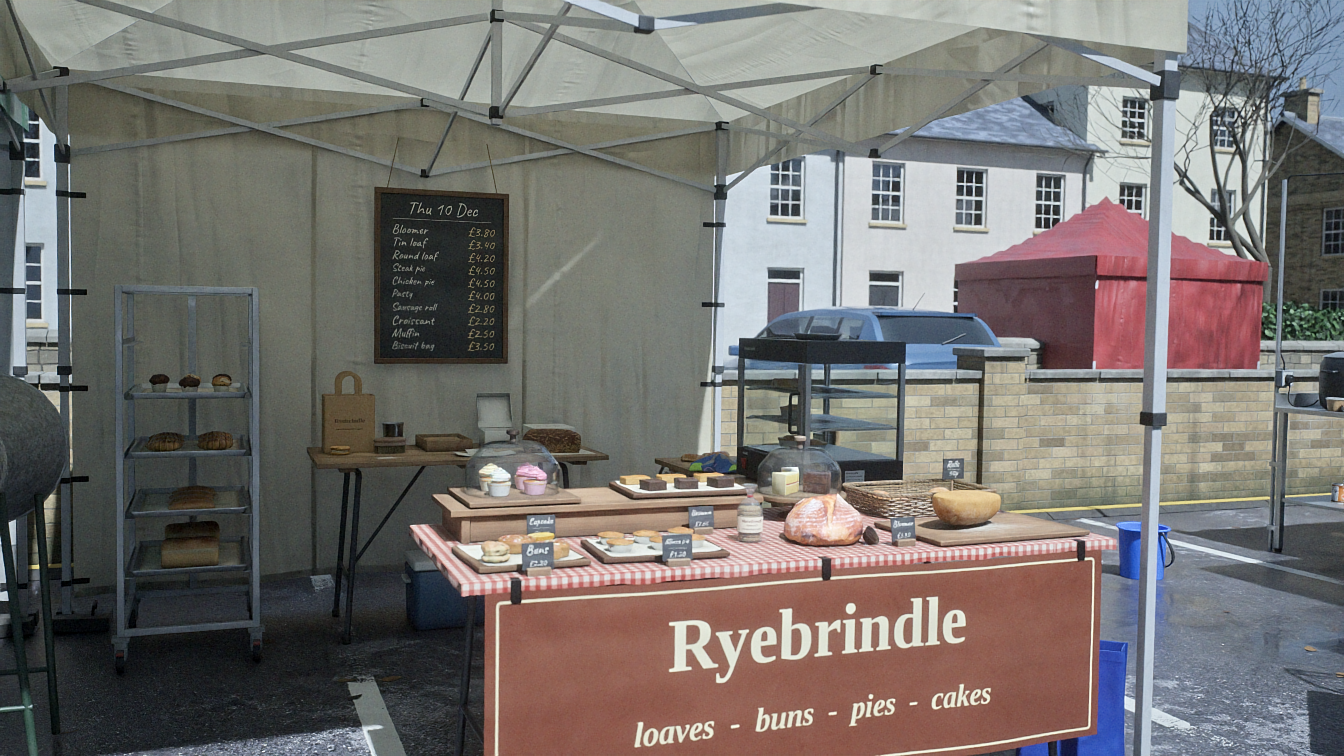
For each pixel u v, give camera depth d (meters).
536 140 5.492
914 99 4.255
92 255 4.843
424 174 5.274
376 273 5.202
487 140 5.409
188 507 4.427
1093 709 3.185
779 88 5.089
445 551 2.887
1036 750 3.430
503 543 2.687
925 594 2.974
